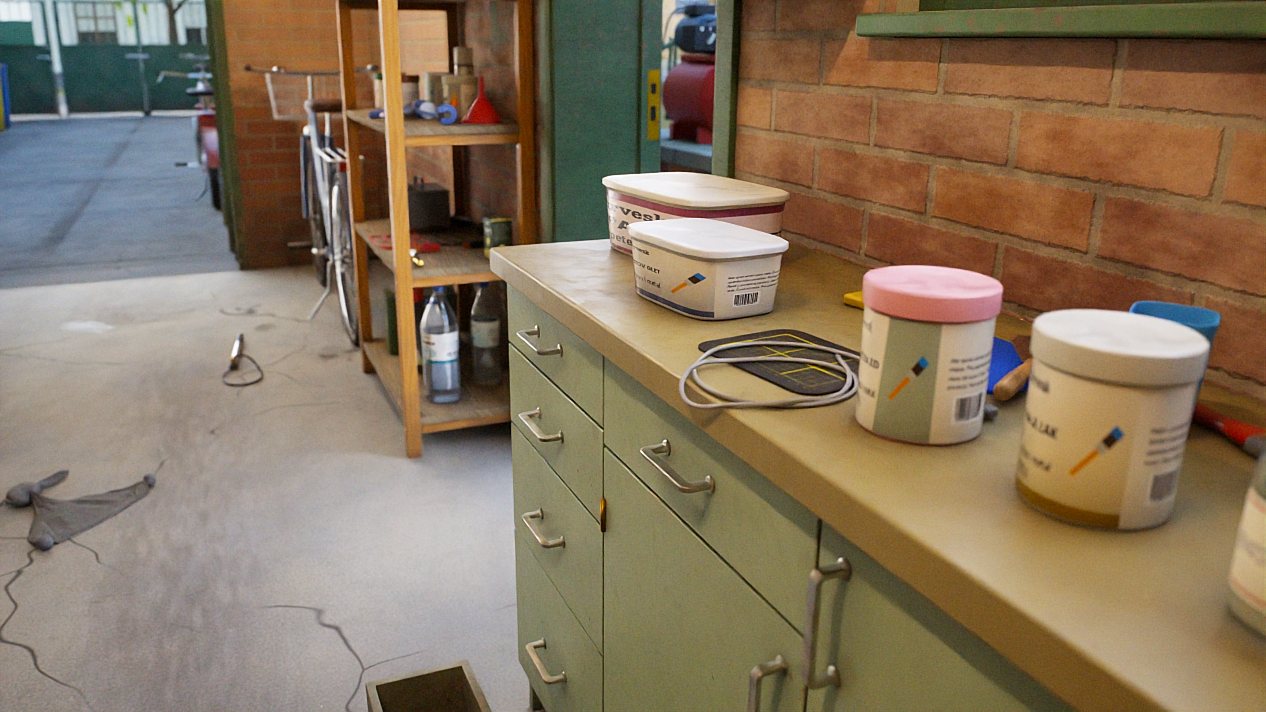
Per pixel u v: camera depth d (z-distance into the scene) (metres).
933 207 1.229
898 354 0.730
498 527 2.379
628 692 1.189
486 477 2.655
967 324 0.713
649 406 1.029
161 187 8.007
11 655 1.831
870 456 0.722
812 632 0.721
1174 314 0.773
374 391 3.302
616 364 1.032
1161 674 0.467
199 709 1.698
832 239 1.440
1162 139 0.918
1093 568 0.566
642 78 2.555
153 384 3.336
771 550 0.822
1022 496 0.652
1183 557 0.578
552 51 2.460
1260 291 0.845
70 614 1.972
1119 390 0.584
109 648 1.864
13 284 4.710
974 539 0.599
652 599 1.082
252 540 2.292
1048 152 1.049
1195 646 0.489
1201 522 0.623
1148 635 0.499
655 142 2.635
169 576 2.127
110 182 8.291
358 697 1.743
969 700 0.608
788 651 0.814
